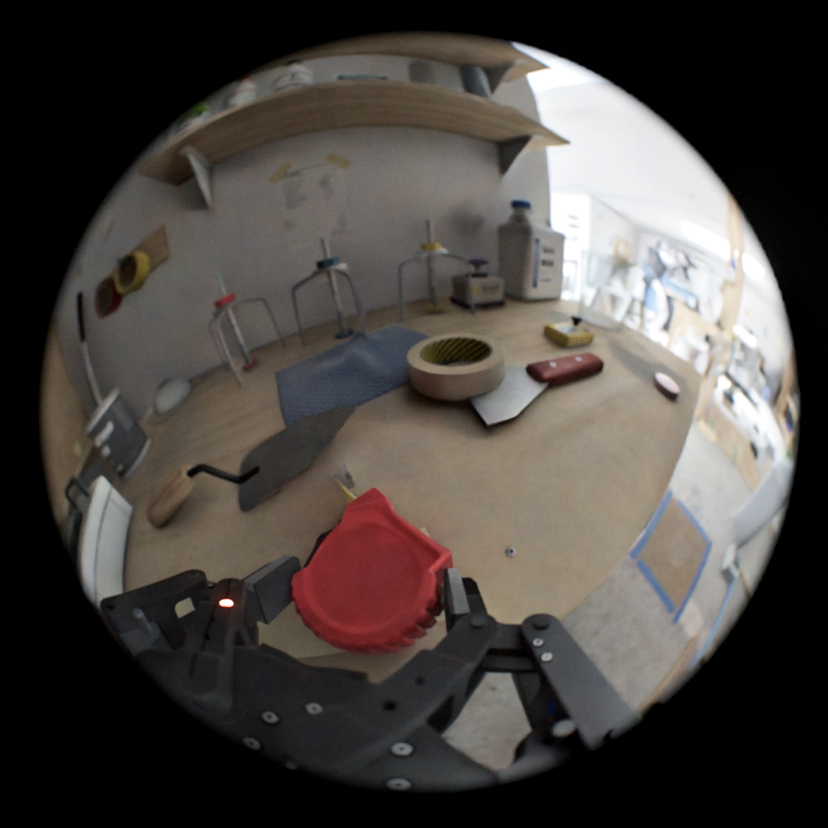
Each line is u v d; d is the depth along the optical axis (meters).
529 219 0.406
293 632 0.084
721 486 0.549
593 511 0.129
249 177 0.220
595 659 0.319
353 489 0.168
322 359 0.348
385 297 0.546
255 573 0.066
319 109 0.125
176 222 0.182
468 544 0.130
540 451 0.178
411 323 0.432
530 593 0.099
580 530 0.121
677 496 0.694
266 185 0.255
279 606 0.067
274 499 0.162
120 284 0.130
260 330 0.454
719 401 1.106
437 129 0.275
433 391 0.231
